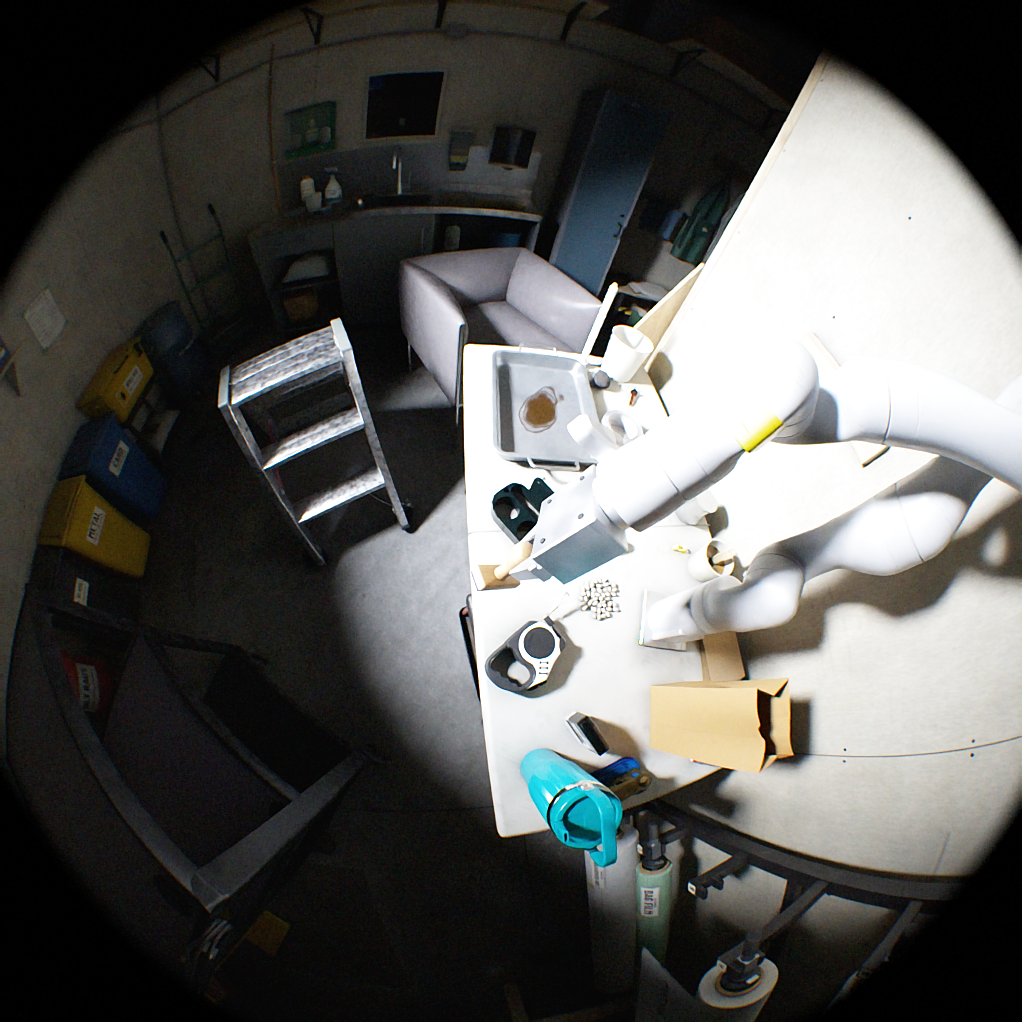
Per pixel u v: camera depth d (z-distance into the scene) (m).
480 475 0.699
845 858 0.182
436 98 0.662
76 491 0.483
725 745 0.363
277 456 0.843
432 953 0.562
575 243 1.477
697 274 0.684
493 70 0.513
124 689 0.350
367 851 0.797
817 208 0.250
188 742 0.379
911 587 0.267
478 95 0.686
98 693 0.477
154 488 1.059
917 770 0.146
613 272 2.028
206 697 0.751
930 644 0.210
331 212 1.030
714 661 0.607
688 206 1.390
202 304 1.402
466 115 0.819
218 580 1.099
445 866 0.834
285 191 0.964
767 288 0.482
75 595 0.456
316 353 0.752
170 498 1.159
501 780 0.469
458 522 1.443
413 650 1.196
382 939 0.557
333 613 1.183
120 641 0.785
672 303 0.794
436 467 1.531
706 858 0.574
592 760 0.507
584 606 0.619
